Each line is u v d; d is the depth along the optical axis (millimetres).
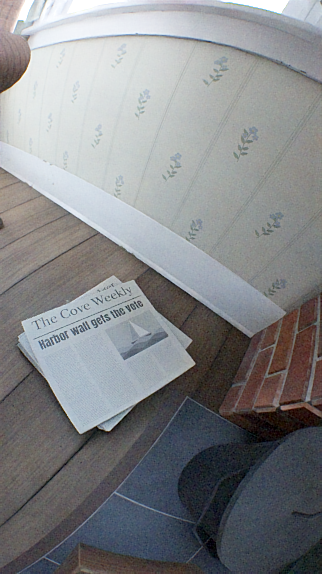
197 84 265
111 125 420
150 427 394
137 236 628
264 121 266
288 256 422
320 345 303
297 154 277
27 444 289
